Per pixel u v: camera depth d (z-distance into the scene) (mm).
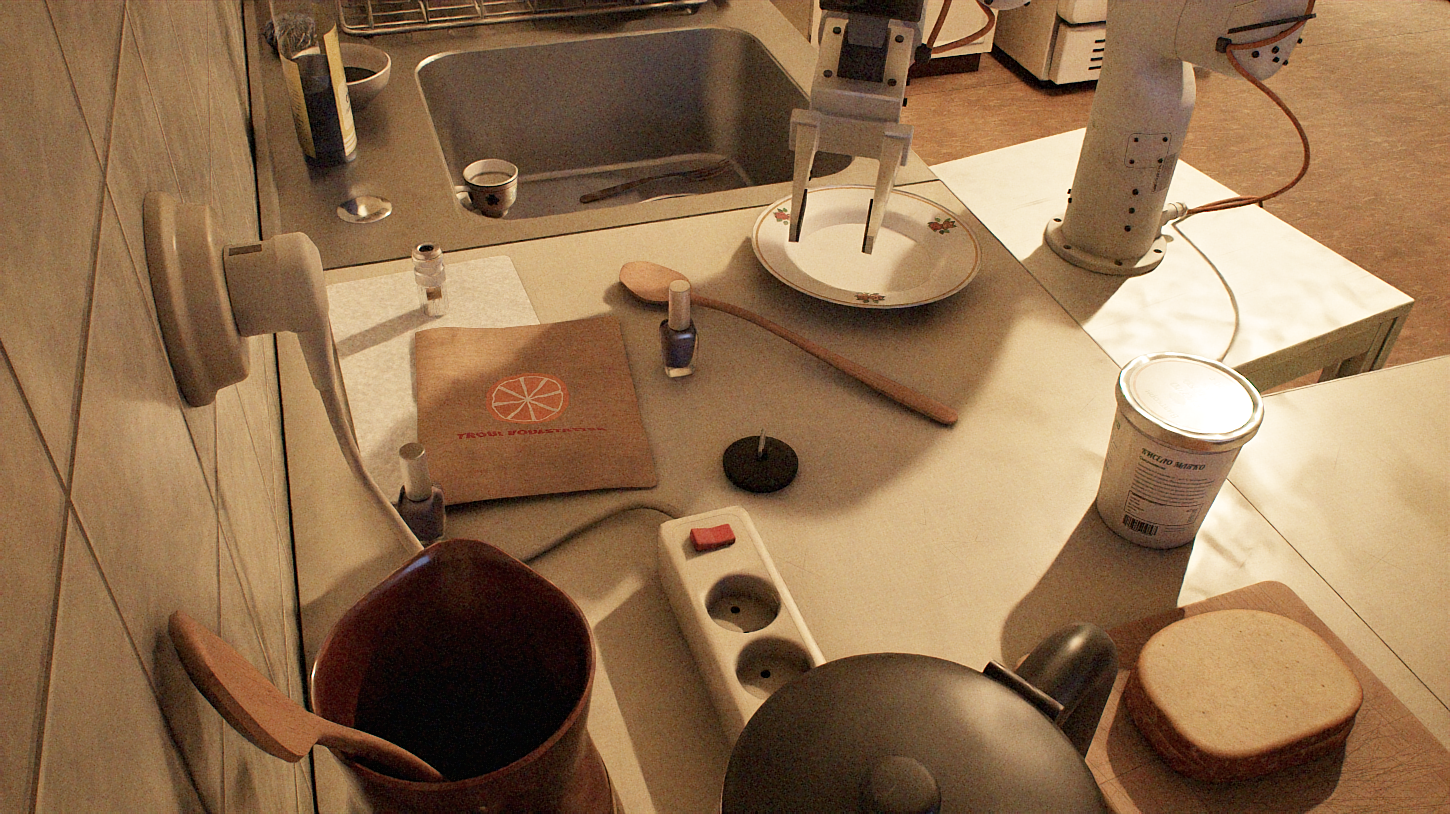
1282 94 3306
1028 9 3215
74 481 273
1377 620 710
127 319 367
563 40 1335
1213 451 683
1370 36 3655
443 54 1296
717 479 786
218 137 763
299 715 366
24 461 239
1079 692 416
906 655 404
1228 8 1033
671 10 1428
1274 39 1018
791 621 643
